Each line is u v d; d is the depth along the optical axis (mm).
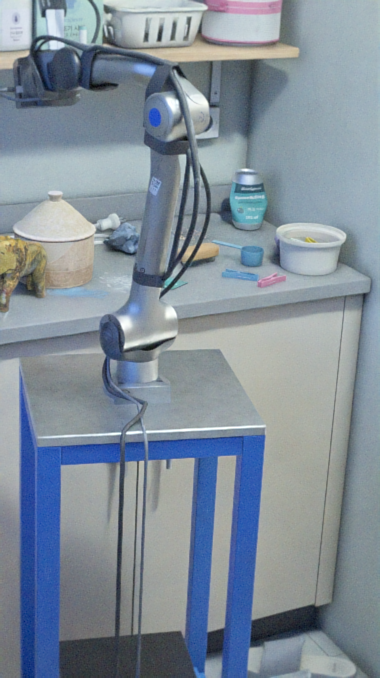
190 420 1897
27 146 2631
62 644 2240
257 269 2522
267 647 2693
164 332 1949
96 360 2092
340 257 2599
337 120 2544
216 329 2400
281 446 2578
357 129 2487
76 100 2174
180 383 2021
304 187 2686
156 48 2506
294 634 2850
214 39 2576
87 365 2071
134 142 2742
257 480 1925
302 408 2569
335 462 2663
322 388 2574
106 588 2498
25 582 2218
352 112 2494
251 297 2386
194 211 1743
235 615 2010
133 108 2712
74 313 2249
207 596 2311
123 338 1902
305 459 2621
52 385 1991
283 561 2694
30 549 2196
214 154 2845
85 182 2722
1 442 2269
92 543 2443
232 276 2464
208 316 2381
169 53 2461
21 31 2388
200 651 2353
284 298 2423
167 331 1953
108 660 2204
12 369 2227
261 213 2773
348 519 2705
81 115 2662
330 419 2614
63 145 2668
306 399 2565
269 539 2653
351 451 2659
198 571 2286
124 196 2761
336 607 2796
